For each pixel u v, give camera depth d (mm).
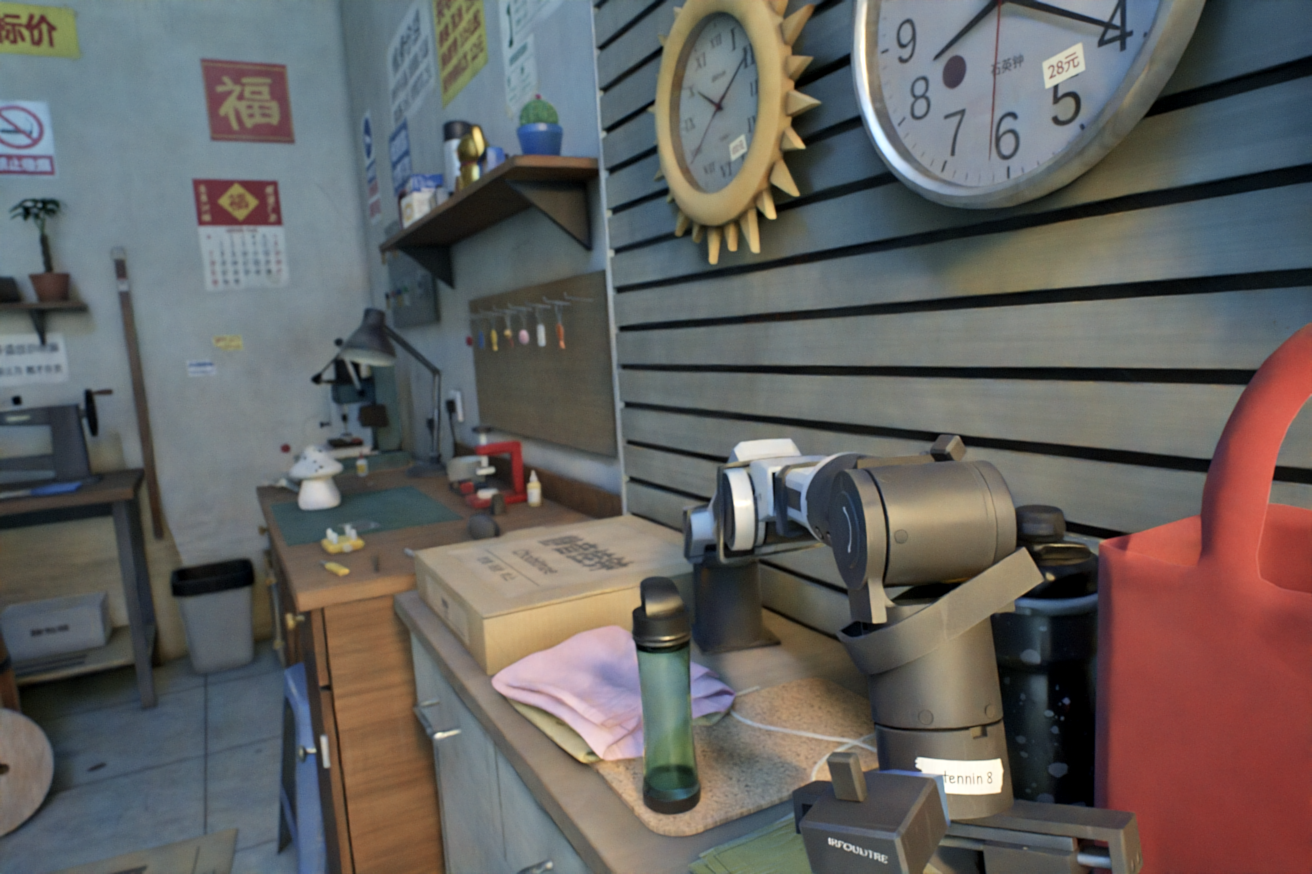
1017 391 692
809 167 888
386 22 2740
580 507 1689
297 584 1299
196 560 3345
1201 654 346
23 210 2926
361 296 3531
